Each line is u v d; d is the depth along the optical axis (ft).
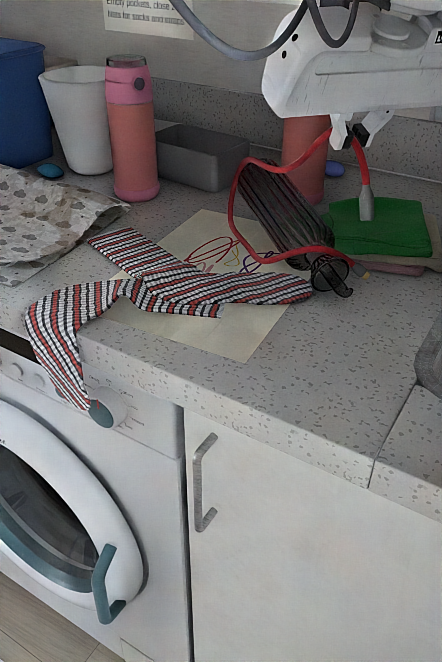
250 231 2.596
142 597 3.168
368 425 1.616
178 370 1.806
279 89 1.558
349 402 1.692
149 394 2.147
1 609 4.232
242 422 1.725
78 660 3.946
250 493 2.111
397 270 2.290
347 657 2.318
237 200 2.879
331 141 1.854
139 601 3.219
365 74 1.601
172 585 2.889
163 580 2.916
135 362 1.862
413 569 1.843
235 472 2.096
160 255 2.375
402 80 1.660
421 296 2.164
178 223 2.662
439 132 2.961
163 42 3.607
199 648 3.059
